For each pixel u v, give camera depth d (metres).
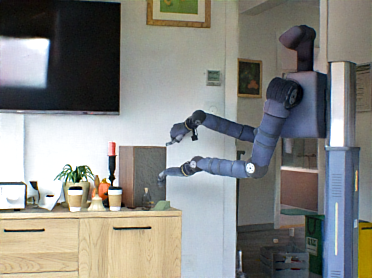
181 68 3.898
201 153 3.927
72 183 3.459
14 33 3.605
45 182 3.444
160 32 3.867
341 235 3.011
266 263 5.294
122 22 3.813
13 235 3.205
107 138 3.791
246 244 6.792
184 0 3.892
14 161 3.665
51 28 3.653
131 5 3.826
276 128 2.982
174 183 3.887
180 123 3.623
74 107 3.683
